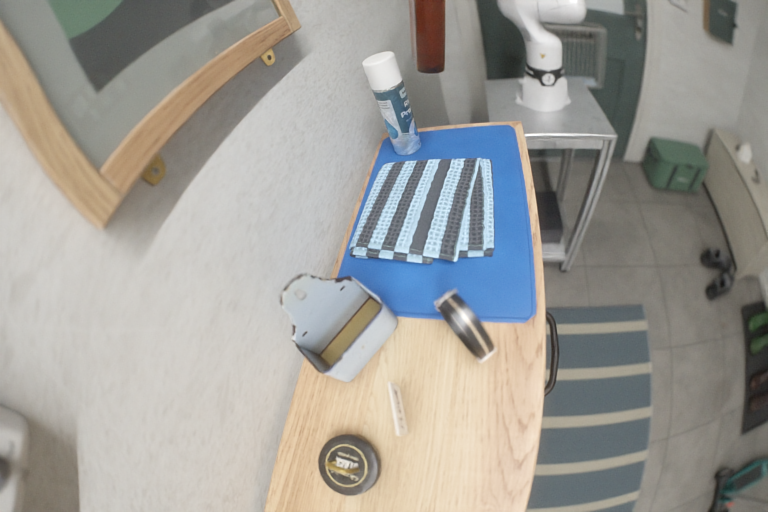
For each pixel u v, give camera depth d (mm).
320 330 337
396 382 313
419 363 319
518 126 511
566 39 1047
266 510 240
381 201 462
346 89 496
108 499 66
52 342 85
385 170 504
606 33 923
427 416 280
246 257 296
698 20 459
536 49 621
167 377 190
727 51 433
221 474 217
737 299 718
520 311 316
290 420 315
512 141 488
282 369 344
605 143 655
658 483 489
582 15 469
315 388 334
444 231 392
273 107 323
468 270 369
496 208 412
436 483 232
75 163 101
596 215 1372
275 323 338
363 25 546
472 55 1272
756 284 643
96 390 116
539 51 620
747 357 493
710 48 536
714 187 1005
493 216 394
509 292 334
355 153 541
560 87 699
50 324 86
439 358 316
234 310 277
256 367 301
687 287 947
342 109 487
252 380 292
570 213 1435
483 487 216
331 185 464
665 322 924
